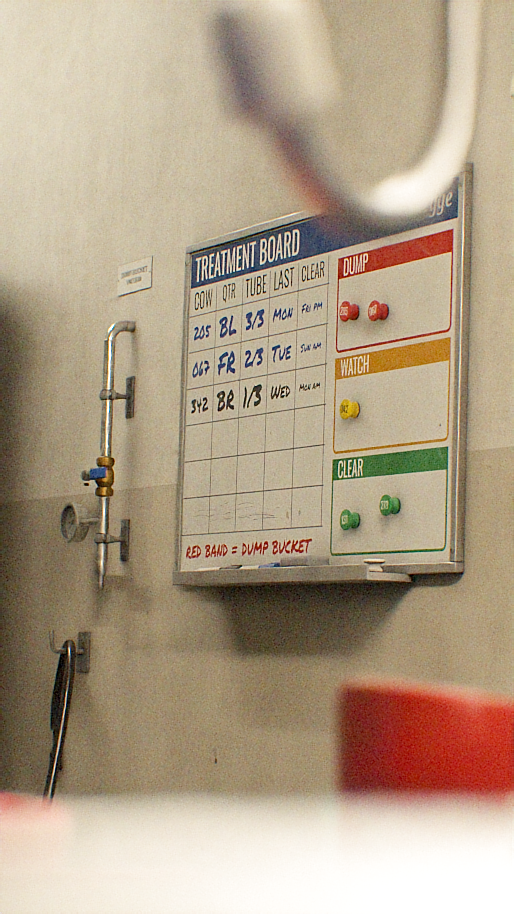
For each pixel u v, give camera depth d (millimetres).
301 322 3941
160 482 4394
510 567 3376
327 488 3825
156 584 4378
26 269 5039
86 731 4603
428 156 473
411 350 3630
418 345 3613
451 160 473
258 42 417
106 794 4503
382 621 3670
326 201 438
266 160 4117
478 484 3463
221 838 4083
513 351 3408
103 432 4494
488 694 3401
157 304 4460
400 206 457
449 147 474
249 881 139
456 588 3494
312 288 3916
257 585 4013
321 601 3840
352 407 3750
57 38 4981
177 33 4469
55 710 4693
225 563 4118
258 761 3987
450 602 3506
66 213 4872
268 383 4027
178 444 4340
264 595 4010
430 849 151
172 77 4474
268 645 3986
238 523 4086
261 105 421
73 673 4543
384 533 3661
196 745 4191
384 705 731
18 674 4920
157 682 4345
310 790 3828
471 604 3456
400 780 726
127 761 4433
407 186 465
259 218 4124
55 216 4922
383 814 727
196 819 4170
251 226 4114
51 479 4841
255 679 4017
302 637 3886
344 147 3880
